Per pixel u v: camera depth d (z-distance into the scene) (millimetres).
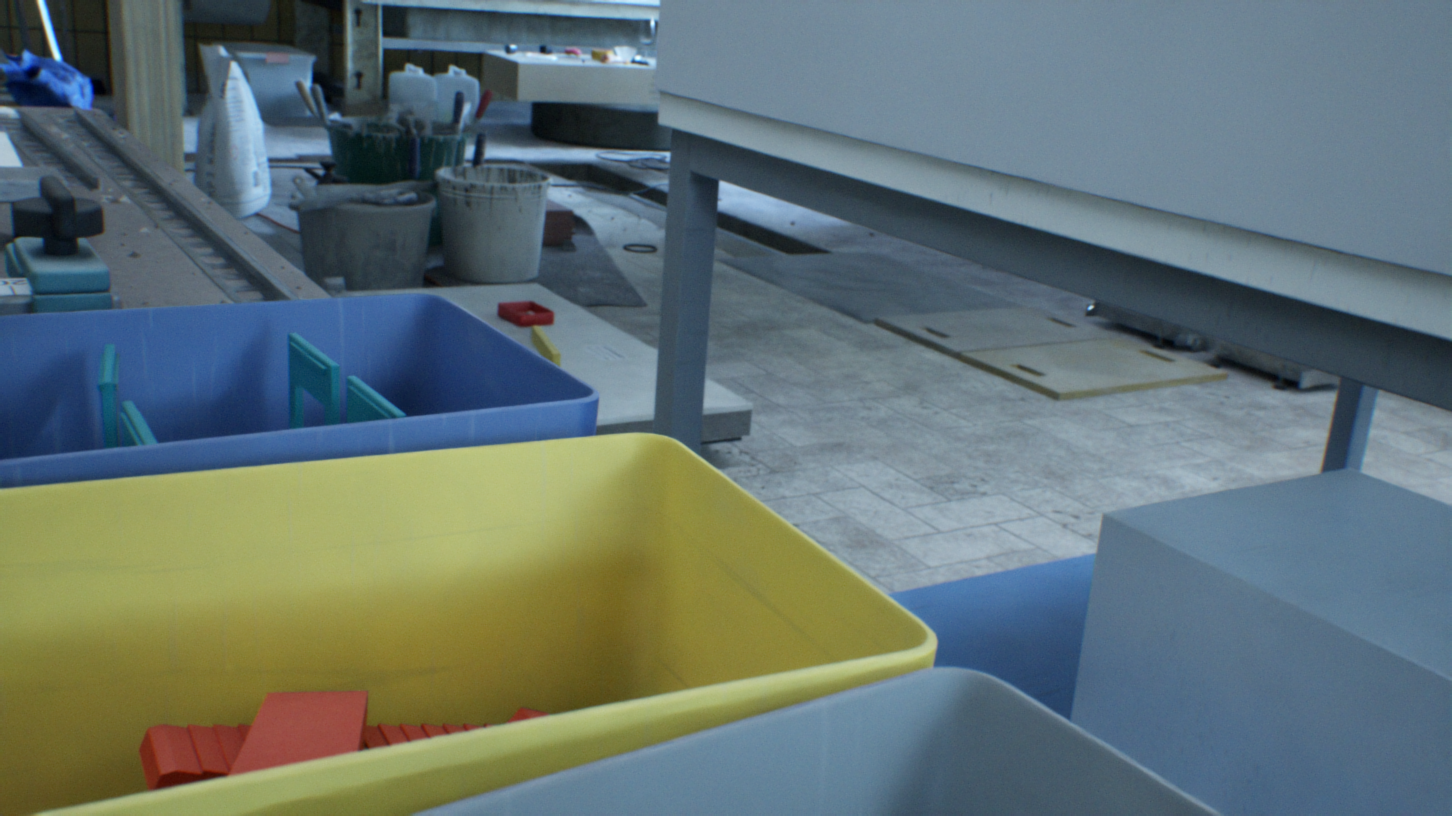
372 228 3904
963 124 1053
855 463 2962
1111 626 1401
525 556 281
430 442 288
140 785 257
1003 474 2966
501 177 4456
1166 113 896
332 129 4530
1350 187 794
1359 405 2128
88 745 251
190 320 353
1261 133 839
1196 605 1310
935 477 2917
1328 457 2177
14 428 339
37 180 710
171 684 255
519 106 8815
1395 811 1162
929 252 5258
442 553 273
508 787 164
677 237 1457
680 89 1394
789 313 4184
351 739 228
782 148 1265
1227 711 1293
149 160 1003
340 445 278
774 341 3863
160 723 256
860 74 1152
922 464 2988
